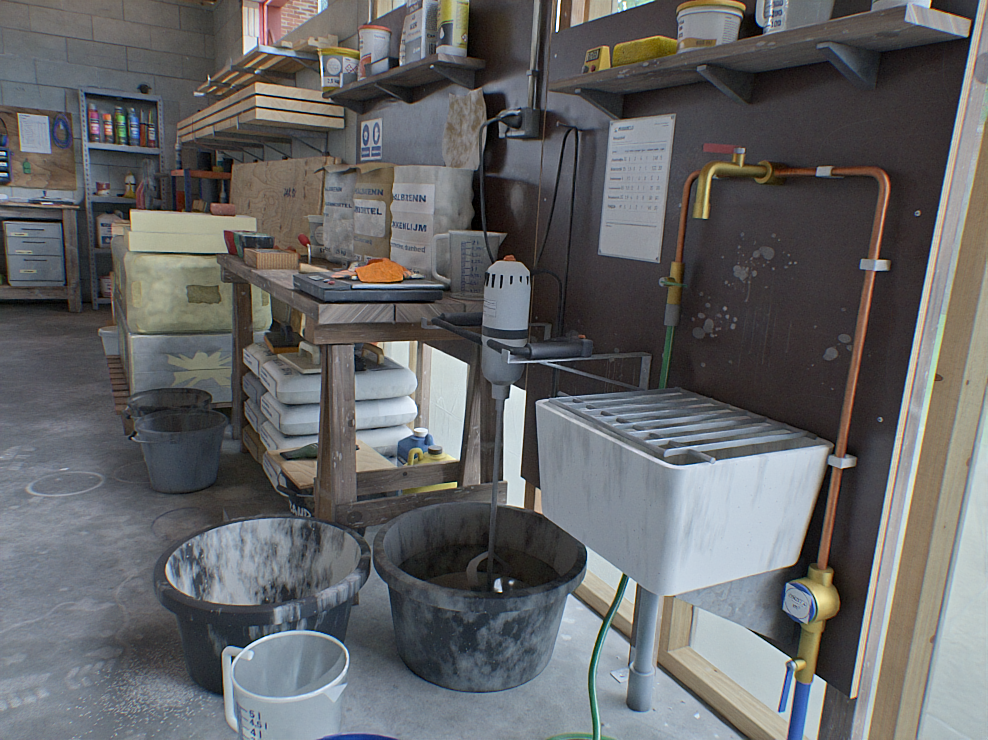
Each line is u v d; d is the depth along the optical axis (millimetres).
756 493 1173
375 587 2108
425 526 1977
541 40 1972
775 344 1355
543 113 1981
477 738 1540
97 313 6212
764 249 1366
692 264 1527
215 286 3310
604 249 1778
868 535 1214
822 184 1254
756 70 1339
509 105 2133
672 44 1441
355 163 3566
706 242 1490
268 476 2680
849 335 1224
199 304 3282
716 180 1459
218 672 1589
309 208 3802
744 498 1162
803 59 1230
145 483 2747
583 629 1962
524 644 1660
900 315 1147
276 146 4932
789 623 1344
